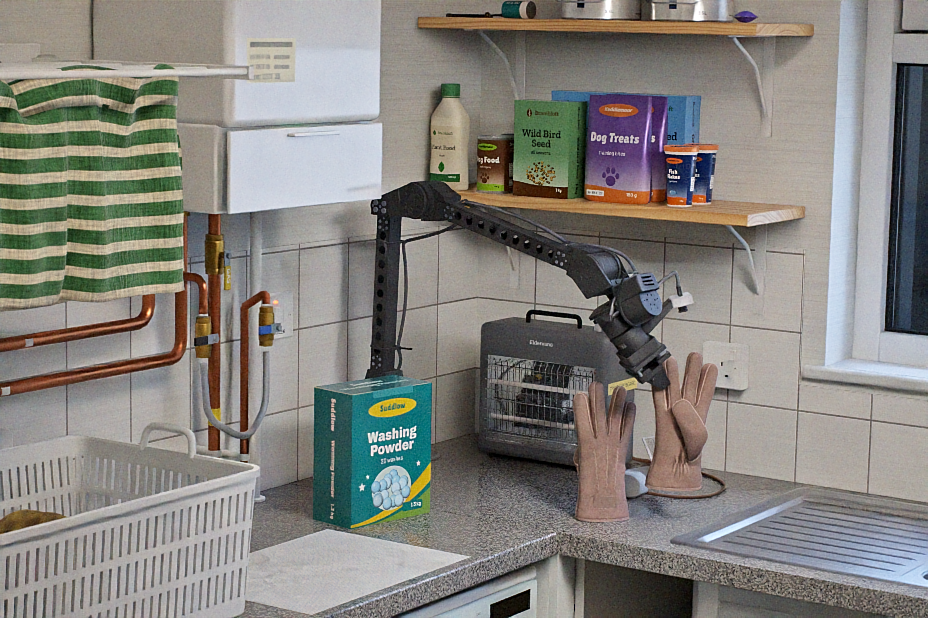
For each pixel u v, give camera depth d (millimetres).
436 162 4135
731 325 4044
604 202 3925
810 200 3928
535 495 3851
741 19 3772
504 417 4127
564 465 4113
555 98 4121
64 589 2731
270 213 3802
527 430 4106
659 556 3473
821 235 3923
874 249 3994
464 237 4317
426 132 4181
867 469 3913
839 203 3930
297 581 3237
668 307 3537
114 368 3406
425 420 3672
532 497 3834
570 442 4051
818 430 3962
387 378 3701
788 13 3913
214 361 3614
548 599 3615
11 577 2642
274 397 3852
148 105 2966
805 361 3969
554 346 4050
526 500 3810
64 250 2829
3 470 3114
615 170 3902
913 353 3971
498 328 4122
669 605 3906
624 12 3924
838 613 3341
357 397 3548
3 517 2997
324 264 3938
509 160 4071
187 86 3269
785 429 4001
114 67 3017
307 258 3894
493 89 4307
